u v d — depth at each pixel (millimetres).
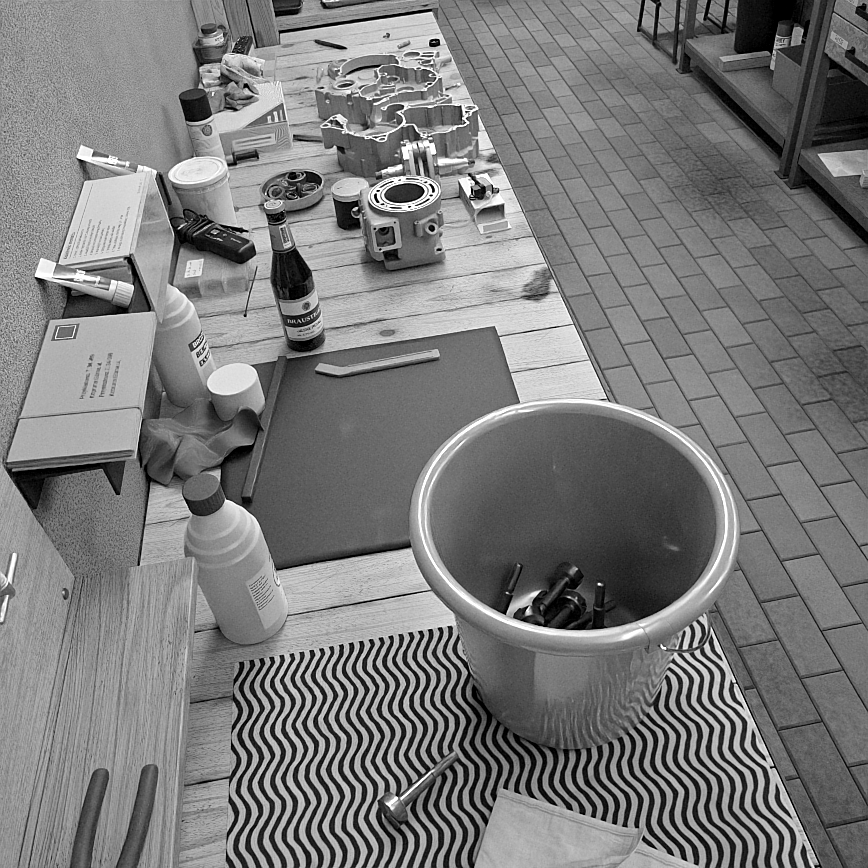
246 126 1877
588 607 978
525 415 838
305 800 848
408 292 1473
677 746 854
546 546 960
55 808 673
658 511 850
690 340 2679
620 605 971
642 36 4541
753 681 1838
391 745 881
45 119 1028
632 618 959
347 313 1444
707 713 876
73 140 1121
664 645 661
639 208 3278
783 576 2019
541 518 931
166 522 1135
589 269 3010
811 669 1842
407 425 1224
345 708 916
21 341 852
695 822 800
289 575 1053
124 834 653
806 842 780
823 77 2995
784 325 2691
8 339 823
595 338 2727
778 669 1848
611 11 4853
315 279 1528
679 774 834
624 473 861
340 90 1963
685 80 4088
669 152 3583
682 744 855
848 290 2797
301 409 1269
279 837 824
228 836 829
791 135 3229
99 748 706
